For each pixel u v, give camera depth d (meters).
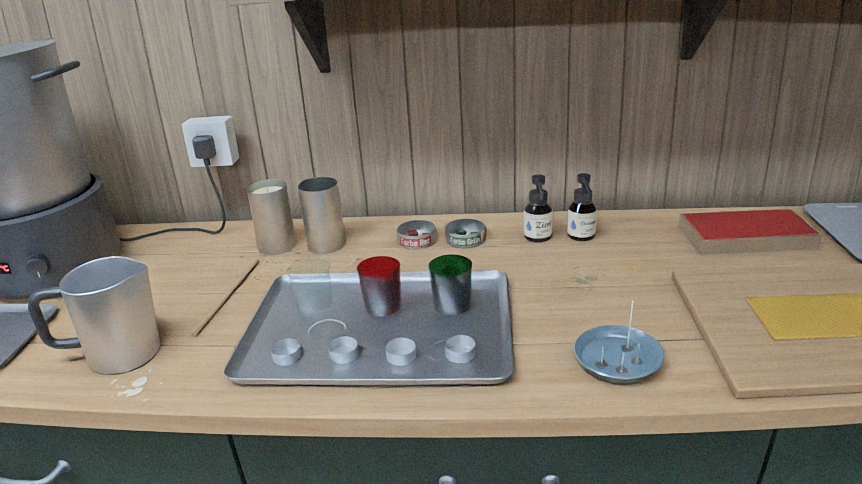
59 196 0.939
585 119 1.123
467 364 0.764
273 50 1.097
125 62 1.118
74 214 0.951
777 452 0.712
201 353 0.818
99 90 1.146
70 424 0.732
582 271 0.960
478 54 1.081
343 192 1.217
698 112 1.104
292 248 1.085
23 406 0.727
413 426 0.693
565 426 0.681
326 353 0.799
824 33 1.022
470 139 1.153
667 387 0.706
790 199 1.168
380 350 0.800
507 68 1.090
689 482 0.740
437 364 0.767
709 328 0.777
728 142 1.125
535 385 0.726
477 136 1.150
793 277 0.873
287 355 0.774
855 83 1.056
